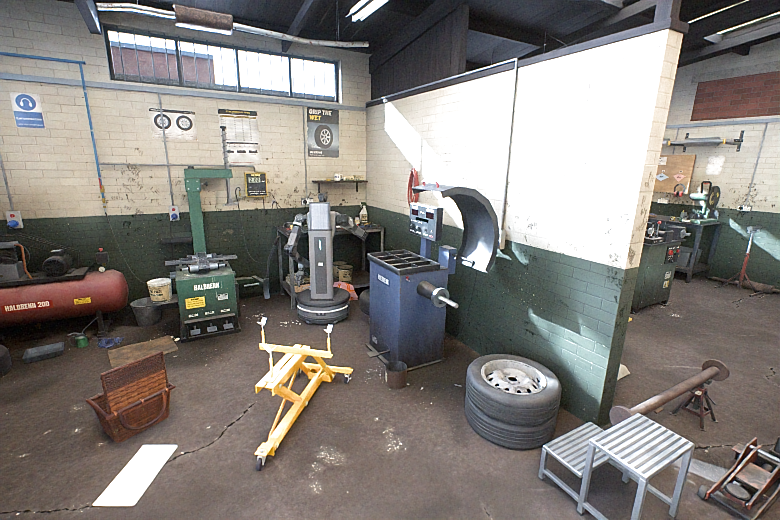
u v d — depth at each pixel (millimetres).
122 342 3548
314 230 3800
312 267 3898
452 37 3428
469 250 2993
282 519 1834
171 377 2999
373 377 3055
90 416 2532
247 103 4248
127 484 1999
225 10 3771
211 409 2627
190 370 3103
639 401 2812
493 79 2962
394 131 4371
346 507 1904
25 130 3417
